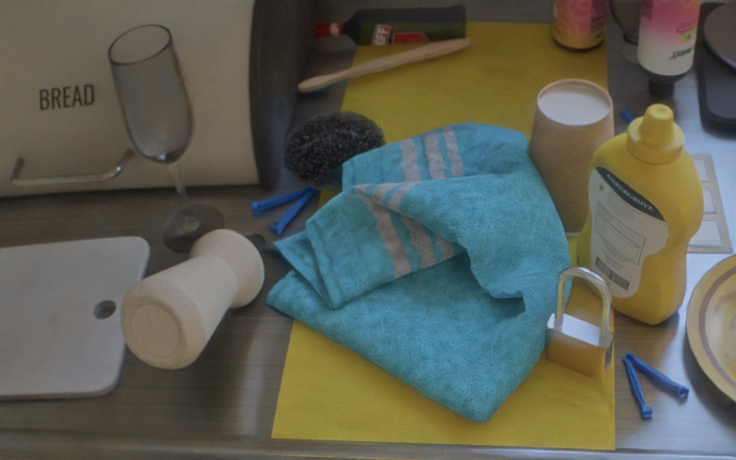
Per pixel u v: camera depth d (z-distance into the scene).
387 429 0.810
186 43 0.860
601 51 1.050
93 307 0.864
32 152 0.904
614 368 0.842
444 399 0.806
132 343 0.770
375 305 0.845
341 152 0.921
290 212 0.920
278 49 0.917
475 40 1.059
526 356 0.810
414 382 0.816
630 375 0.831
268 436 0.807
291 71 0.974
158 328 0.758
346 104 1.005
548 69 1.033
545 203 0.852
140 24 0.857
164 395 0.828
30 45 0.860
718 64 1.018
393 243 0.856
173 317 0.749
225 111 0.884
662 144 0.731
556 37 1.041
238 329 0.861
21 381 0.825
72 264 0.891
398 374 0.823
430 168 0.914
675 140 0.735
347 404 0.822
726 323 0.857
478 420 0.799
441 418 0.815
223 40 0.859
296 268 0.872
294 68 0.985
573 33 1.022
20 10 0.860
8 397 0.821
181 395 0.828
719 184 0.951
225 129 0.894
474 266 0.837
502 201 0.832
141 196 0.945
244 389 0.830
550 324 0.808
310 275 0.864
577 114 0.841
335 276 0.849
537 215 0.846
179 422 0.814
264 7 0.853
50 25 0.859
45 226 0.929
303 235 0.903
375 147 0.930
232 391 0.829
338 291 0.842
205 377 0.837
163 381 0.835
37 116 0.882
